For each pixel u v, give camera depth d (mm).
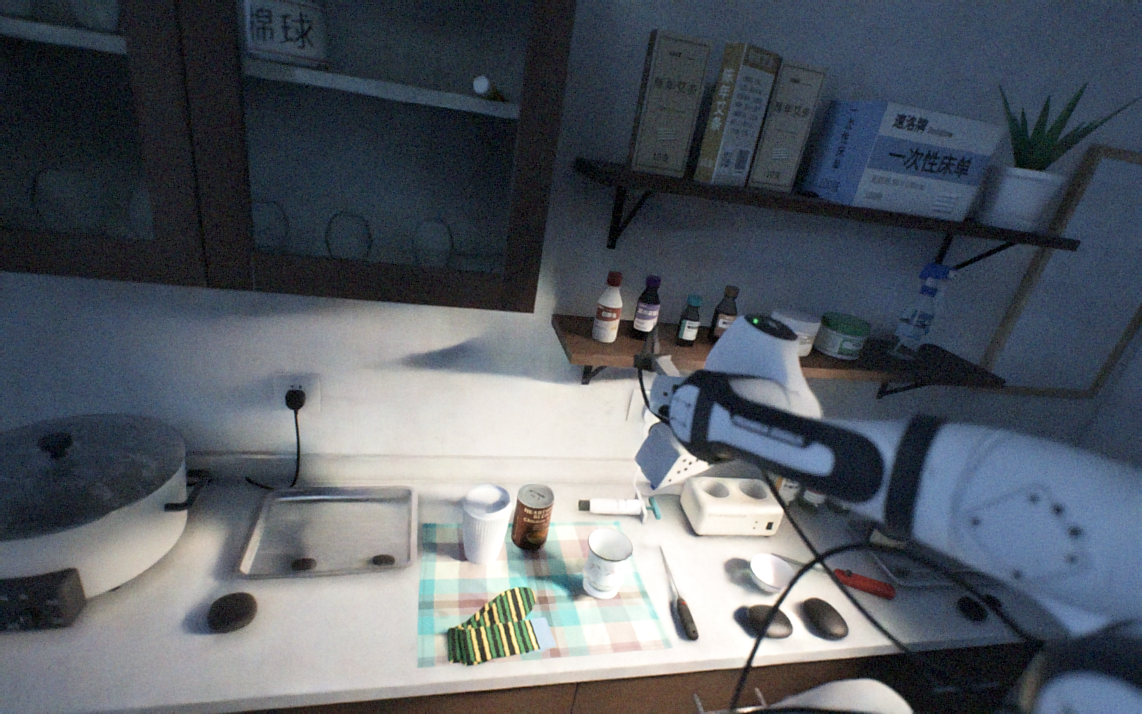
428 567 1021
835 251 1219
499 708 913
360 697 807
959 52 1082
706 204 1113
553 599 998
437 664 850
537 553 1096
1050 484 361
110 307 977
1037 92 1151
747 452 538
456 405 1197
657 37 854
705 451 589
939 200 1015
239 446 1139
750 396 598
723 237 1152
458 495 1220
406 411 1180
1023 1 1063
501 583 1013
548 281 1117
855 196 972
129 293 973
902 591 1161
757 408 536
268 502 1091
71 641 796
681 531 1226
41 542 753
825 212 949
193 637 830
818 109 1075
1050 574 354
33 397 1017
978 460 402
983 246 1292
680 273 1168
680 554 1158
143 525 855
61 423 940
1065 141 1001
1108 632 307
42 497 783
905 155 958
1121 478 345
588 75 968
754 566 1131
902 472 430
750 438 537
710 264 1172
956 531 405
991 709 1265
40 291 944
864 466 443
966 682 1187
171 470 894
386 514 1125
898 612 1104
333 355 1095
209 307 1010
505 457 1274
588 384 1234
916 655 511
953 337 1394
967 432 426
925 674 1128
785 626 999
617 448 1334
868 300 1293
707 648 955
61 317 968
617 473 1346
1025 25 1084
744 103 894
